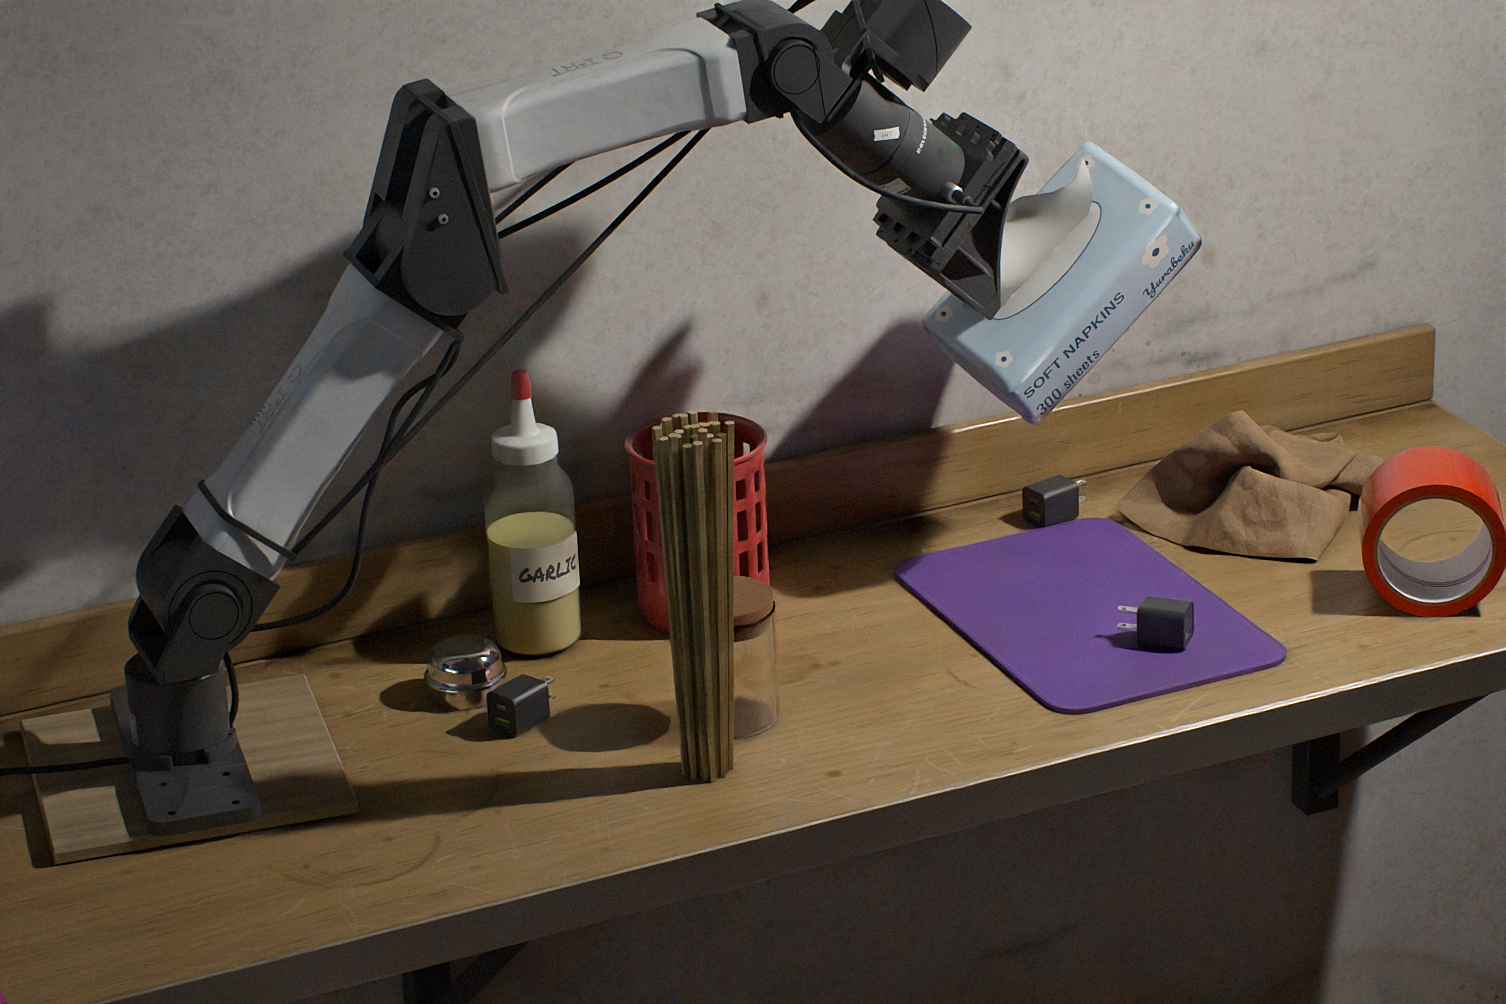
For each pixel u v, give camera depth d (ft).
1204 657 8.253
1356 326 9.461
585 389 8.604
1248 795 9.859
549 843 7.617
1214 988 10.048
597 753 7.969
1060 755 7.886
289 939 7.304
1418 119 9.313
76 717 8.136
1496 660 8.274
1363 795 10.026
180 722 7.795
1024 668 8.236
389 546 8.499
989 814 7.840
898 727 8.029
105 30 7.828
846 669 8.291
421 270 7.594
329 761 7.906
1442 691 8.241
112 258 8.013
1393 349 9.465
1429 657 8.243
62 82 7.829
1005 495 9.125
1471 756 10.137
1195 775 9.760
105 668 8.286
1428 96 9.301
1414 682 8.198
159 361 8.142
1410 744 10.031
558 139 7.687
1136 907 9.835
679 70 7.732
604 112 7.708
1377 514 8.337
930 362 8.969
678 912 9.231
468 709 8.175
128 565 8.283
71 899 7.478
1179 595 8.546
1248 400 9.332
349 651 8.463
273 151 8.079
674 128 7.781
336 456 7.745
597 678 8.294
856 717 8.078
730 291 8.671
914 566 8.740
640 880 7.531
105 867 7.592
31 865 7.611
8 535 8.139
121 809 7.744
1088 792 7.929
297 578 8.405
